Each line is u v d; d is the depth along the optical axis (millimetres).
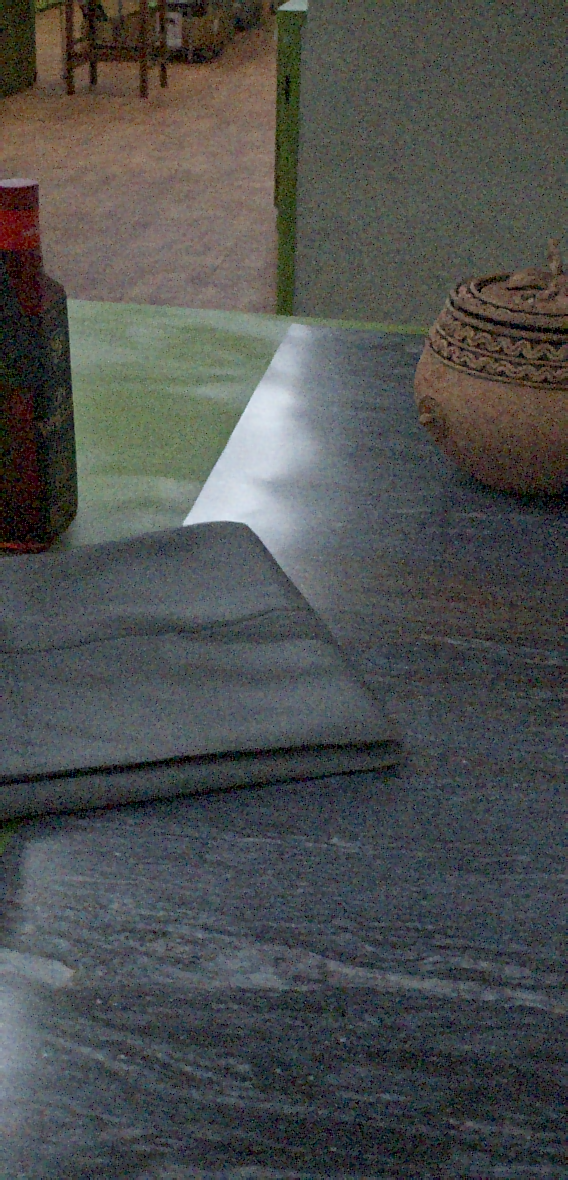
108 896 514
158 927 498
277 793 567
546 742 592
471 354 772
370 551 753
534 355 754
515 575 725
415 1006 458
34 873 526
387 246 1924
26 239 710
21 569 721
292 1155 405
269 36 10306
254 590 676
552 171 1823
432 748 591
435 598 706
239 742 571
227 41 9787
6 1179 401
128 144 6593
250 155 6344
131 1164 405
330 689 602
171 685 623
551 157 1816
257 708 604
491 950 480
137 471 855
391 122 1859
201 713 603
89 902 511
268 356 1034
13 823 556
